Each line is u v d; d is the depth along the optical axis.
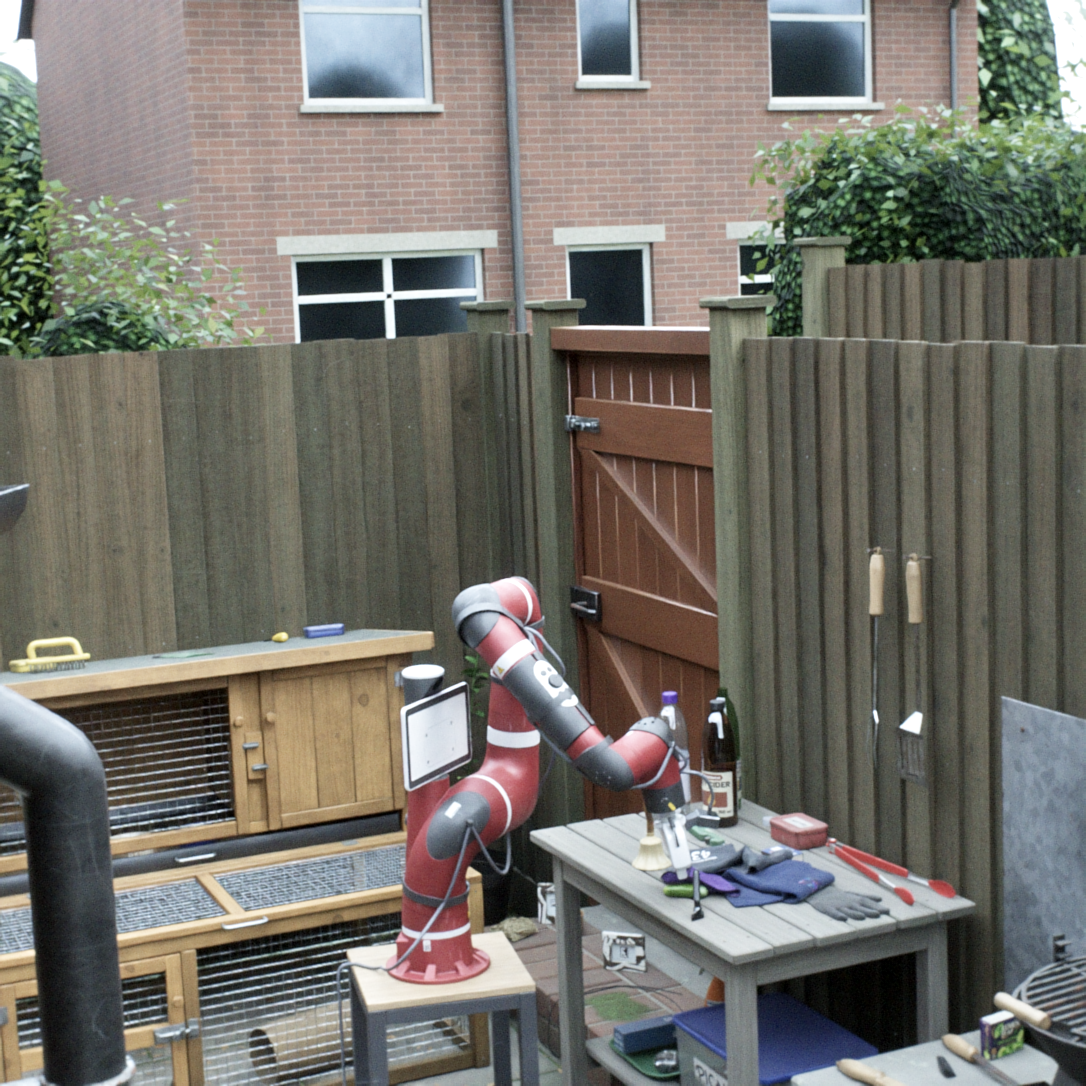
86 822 1.513
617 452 5.013
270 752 4.886
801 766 4.241
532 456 5.439
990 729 3.592
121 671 4.666
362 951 3.910
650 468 4.896
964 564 3.630
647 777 3.648
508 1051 3.994
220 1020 5.135
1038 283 4.961
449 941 3.736
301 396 5.472
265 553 5.470
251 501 5.441
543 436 5.295
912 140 6.097
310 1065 4.700
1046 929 3.453
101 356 5.227
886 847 3.962
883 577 3.800
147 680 4.691
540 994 4.834
